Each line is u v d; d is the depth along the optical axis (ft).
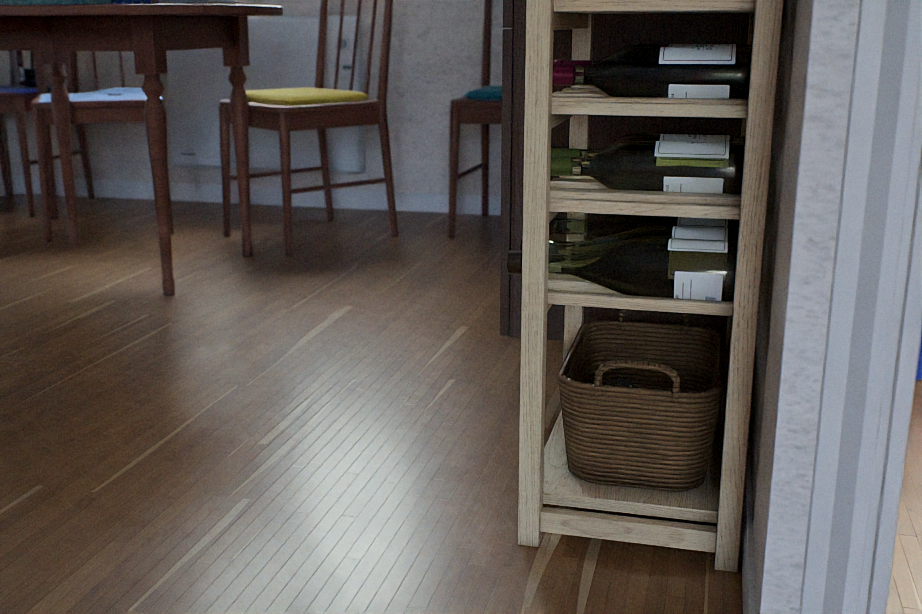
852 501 3.292
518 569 4.491
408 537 4.771
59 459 5.631
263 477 5.403
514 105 5.878
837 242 3.150
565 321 5.701
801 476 3.384
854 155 3.067
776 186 4.361
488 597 4.273
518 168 5.968
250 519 4.947
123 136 13.793
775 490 3.419
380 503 5.109
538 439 4.535
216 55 12.831
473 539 4.752
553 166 4.702
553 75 4.596
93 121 11.072
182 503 5.113
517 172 5.975
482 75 12.072
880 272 3.082
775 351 3.684
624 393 4.564
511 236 6.085
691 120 5.652
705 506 4.570
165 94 13.476
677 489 4.687
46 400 6.510
